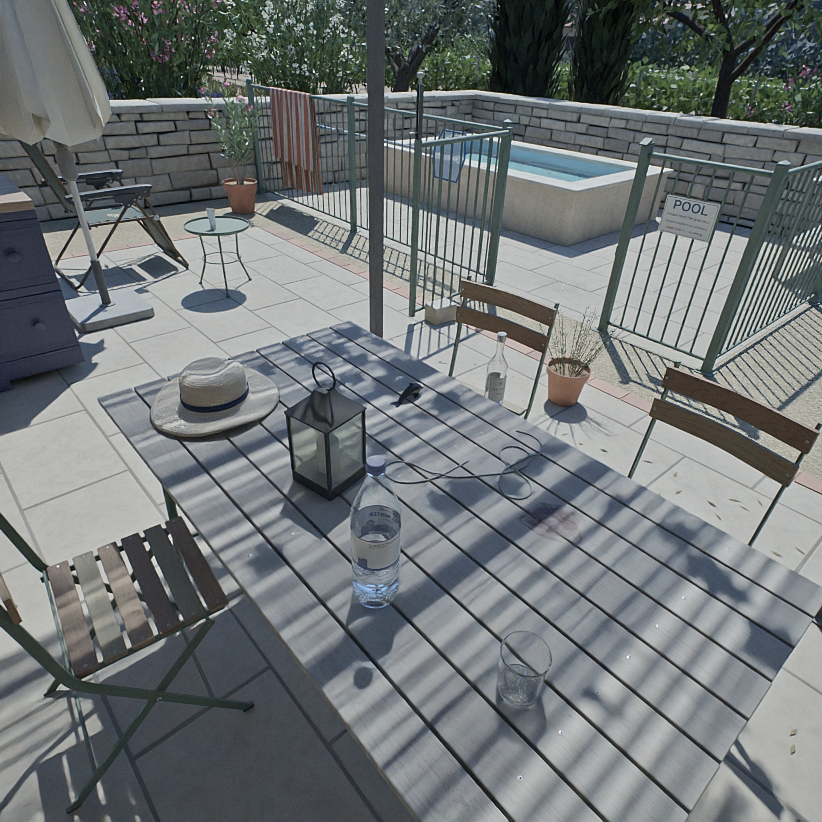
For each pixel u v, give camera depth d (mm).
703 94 11301
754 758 1575
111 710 1619
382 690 918
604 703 915
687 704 919
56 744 1538
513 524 1242
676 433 2868
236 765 1508
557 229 5409
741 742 1609
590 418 2955
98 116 3126
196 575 1456
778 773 1546
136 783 1465
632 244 5551
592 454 2696
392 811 1431
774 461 1480
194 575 1455
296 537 1187
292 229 5577
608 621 1043
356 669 947
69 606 1367
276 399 1613
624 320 4023
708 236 3140
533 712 898
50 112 2992
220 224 4065
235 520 1222
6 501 2296
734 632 1035
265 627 1852
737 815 1457
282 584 1086
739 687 948
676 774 832
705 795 1491
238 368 1552
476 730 871
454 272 4728
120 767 1495
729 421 2981
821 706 1706
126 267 4531
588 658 980
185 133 5919
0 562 2040
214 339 3546
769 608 1083
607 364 3463
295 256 4909
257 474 1351
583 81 11211
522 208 5626
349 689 918
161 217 5739
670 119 6375
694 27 9085
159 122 5725
